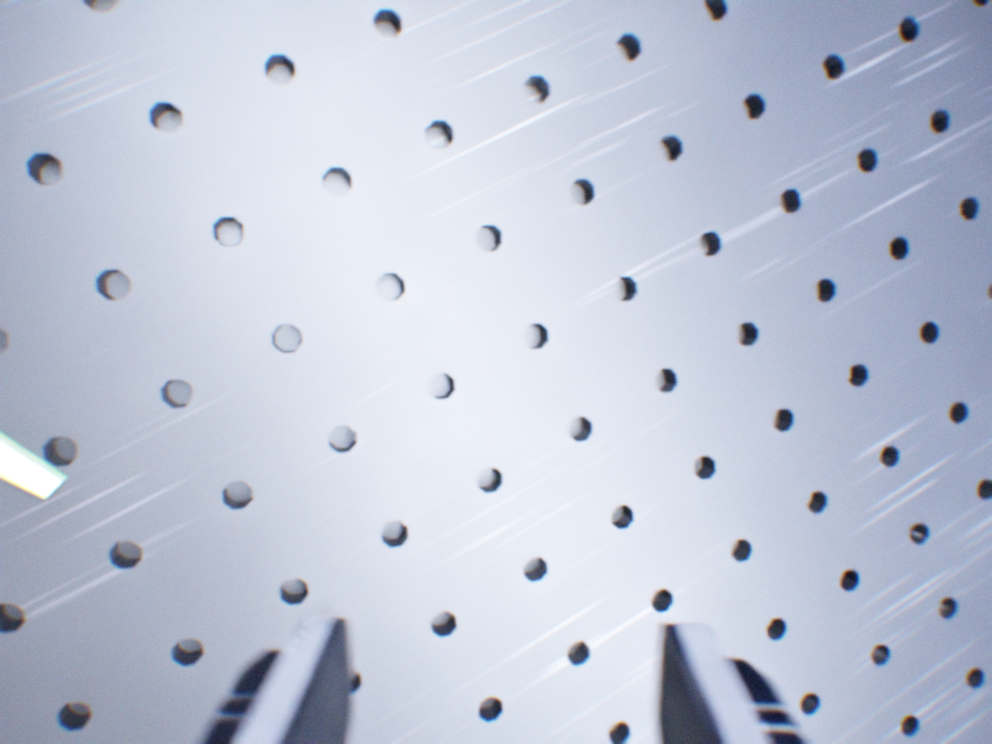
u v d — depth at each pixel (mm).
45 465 269
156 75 269
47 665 277
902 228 356
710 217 330
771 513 351
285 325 300
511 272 309
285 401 291
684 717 93
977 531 384
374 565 305
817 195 343
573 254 315
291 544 296
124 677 284
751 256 337
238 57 276
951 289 367
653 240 324
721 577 347
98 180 268
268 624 296
